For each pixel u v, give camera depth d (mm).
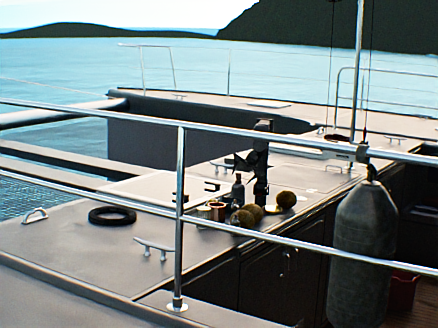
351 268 1683
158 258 2444
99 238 2634
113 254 2458
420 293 4463
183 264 2395
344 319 1716
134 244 2587
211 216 2876
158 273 2293
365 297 1686
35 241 2542
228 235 2761
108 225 2813
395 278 4101
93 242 2580
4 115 6543
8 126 6566
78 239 2604
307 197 3452
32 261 2322
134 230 2765
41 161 5435
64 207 3047
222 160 5128
